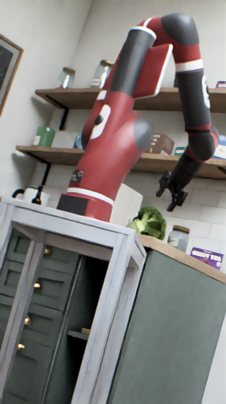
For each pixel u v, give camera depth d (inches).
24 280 74.40
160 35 74.88
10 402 95.00
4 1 117.90
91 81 132.95
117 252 60.31
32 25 125.74
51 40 131.30
